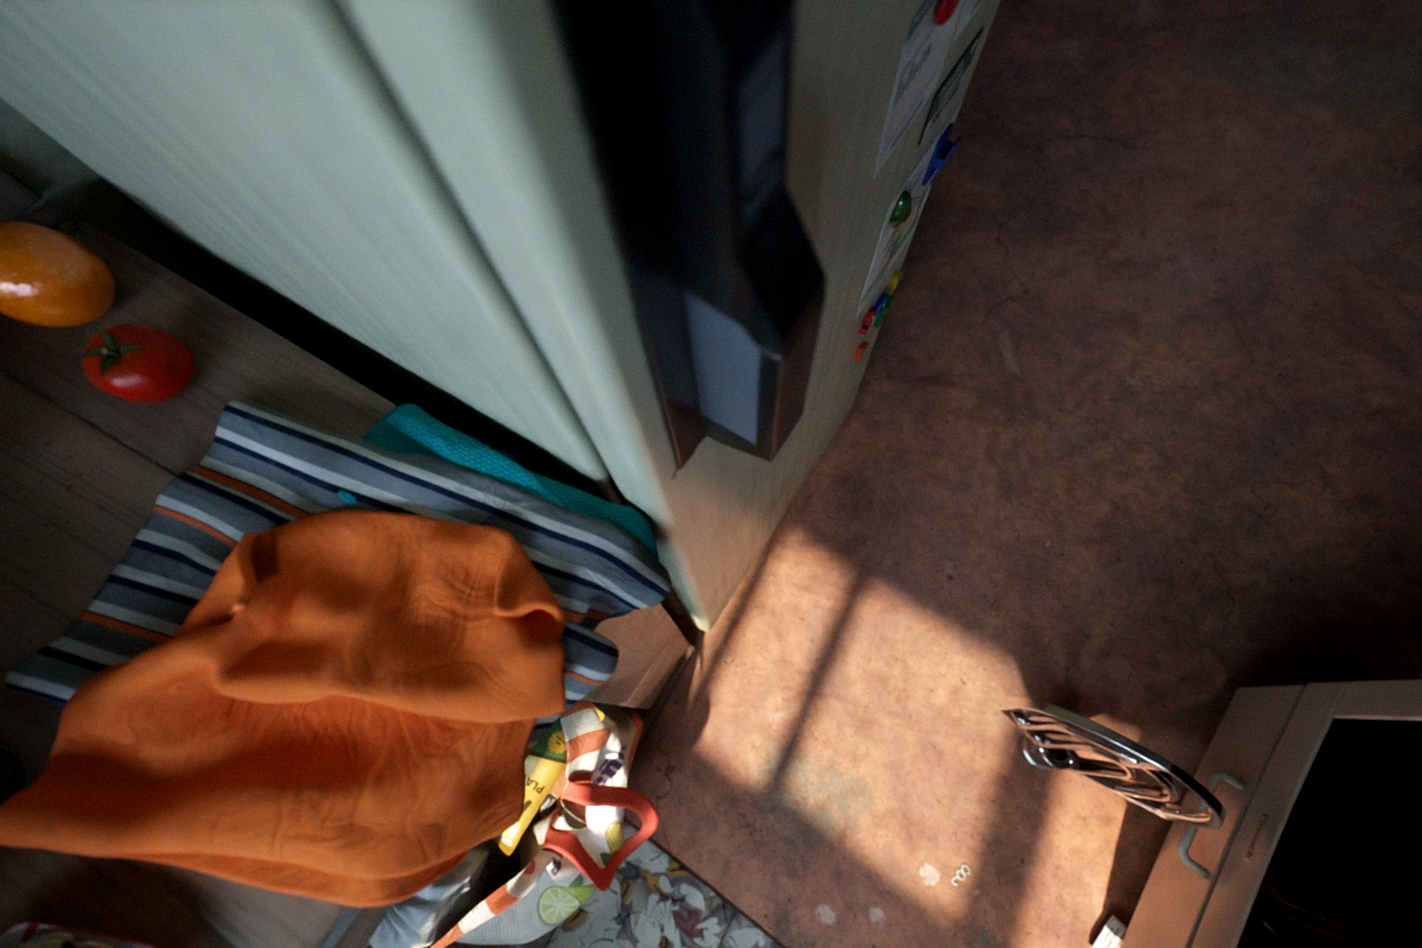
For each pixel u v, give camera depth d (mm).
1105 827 1313
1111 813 1320
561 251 268
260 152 356
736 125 256
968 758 1354
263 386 654
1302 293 1630
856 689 1400
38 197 720
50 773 548
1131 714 1369
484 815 562
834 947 1272
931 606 1446
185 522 609
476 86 202
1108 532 1481
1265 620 1415
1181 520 1483
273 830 512
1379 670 1384
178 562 599
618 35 229
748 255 323
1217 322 1619
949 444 1558
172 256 844
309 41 234
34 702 574
